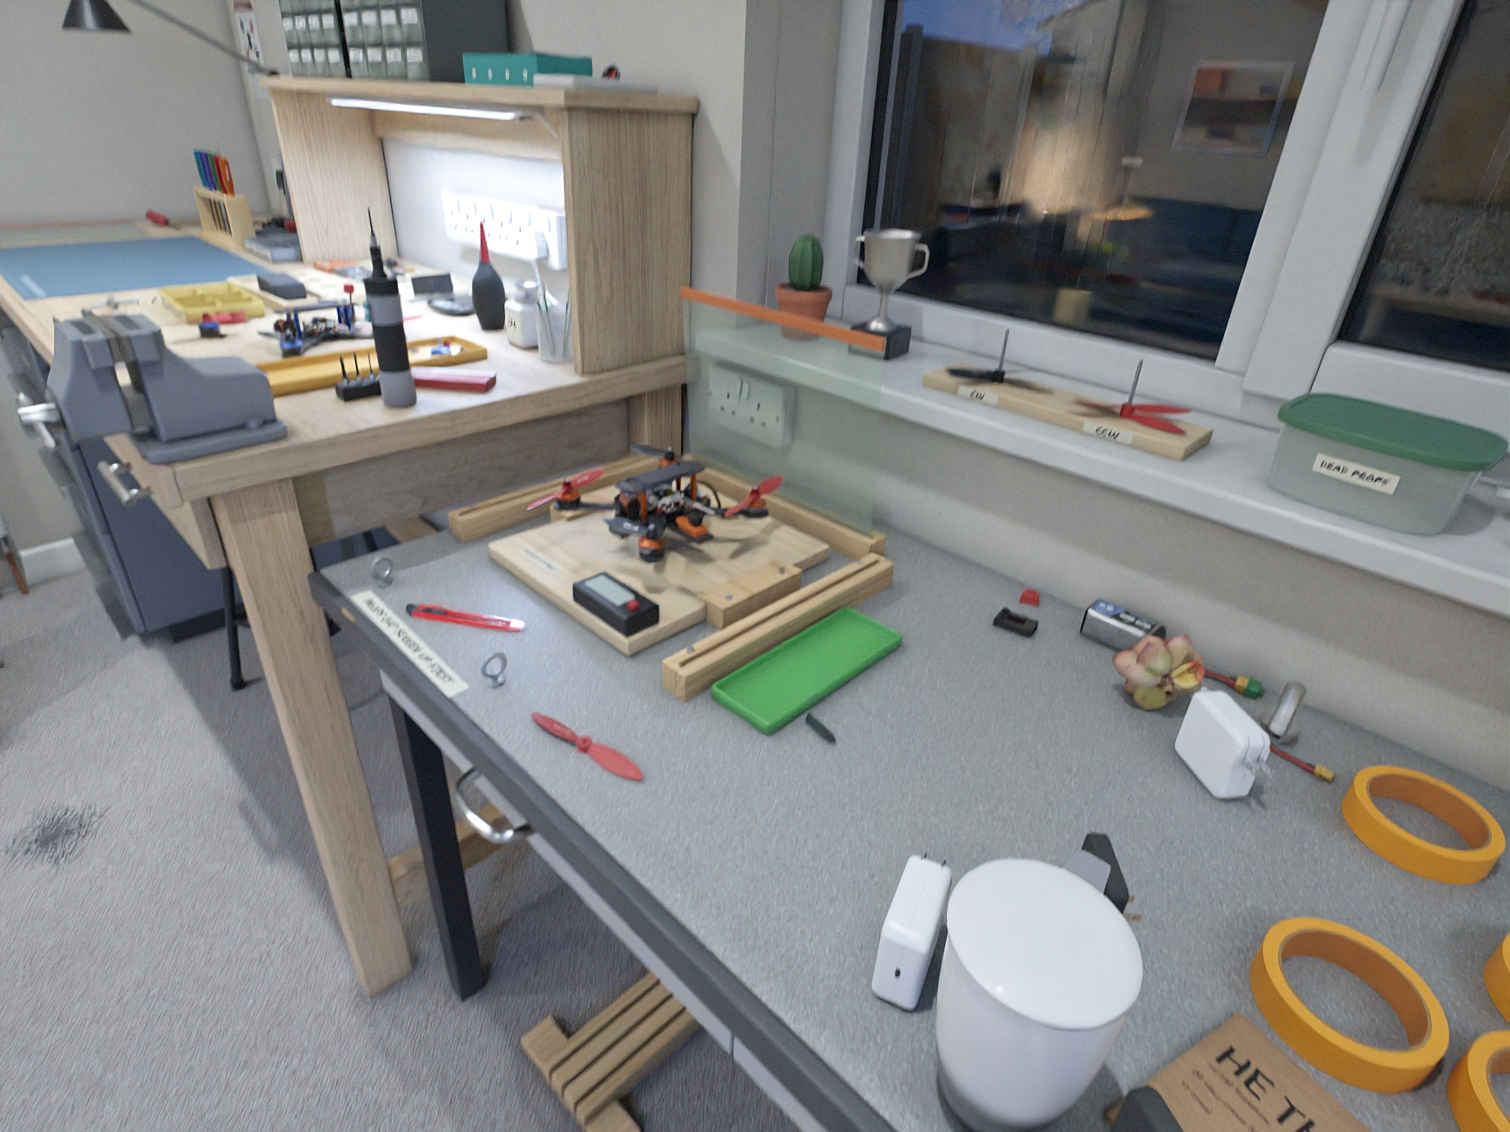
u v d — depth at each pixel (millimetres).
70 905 1375
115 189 2060
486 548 968
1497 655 662
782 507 1044
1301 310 810
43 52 1879
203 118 2133
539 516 1042
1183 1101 450
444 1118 1118
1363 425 689
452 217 1560
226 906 1389
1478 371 746
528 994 1279
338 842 1109
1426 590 642
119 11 1944
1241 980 521
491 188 1485
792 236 1169
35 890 1397
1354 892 585
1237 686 785
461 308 1376
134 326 770
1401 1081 456
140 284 1469
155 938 1330
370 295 909
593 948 1353
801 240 1074
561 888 1453
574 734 689
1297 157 791
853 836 610
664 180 1091
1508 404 723
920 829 619
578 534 967
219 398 826
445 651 787
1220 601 804
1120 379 977
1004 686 780
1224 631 811
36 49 1870
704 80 1056
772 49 1027
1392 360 772
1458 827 640
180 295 1370
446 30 1217
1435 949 546
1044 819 634
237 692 1875
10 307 1326
